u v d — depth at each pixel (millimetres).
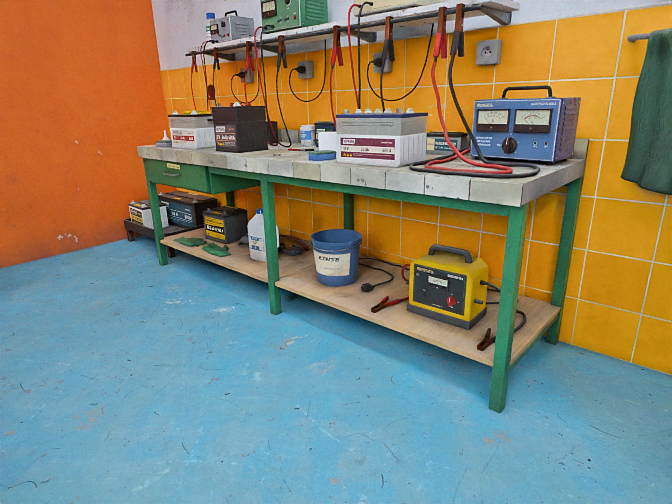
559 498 1117
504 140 1530
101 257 3005
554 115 1402
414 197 1433
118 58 3125
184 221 3211
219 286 2474
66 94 2934
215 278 2589
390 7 1685
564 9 1537
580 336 1769
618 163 1537
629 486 1145
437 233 2092
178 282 2545
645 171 1407
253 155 1970
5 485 1200
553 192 1703
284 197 2762
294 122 2539
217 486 1179
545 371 1632
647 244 1539
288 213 2774
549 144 1433
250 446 1313
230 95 2867
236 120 2027
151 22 3242
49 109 2880
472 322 1598
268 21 2139
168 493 1161
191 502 1133
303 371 1672
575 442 1295
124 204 3355
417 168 1403
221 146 2163
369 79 2130
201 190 2264
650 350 1615
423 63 1925
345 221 2405
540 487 1149
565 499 1113
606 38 1472
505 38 1679
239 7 2616
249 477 1204
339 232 2124
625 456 1240
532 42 1622
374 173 1481
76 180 3079
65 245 3108
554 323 1781
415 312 1721
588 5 1488
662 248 1513
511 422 1382
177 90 3262
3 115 2709
